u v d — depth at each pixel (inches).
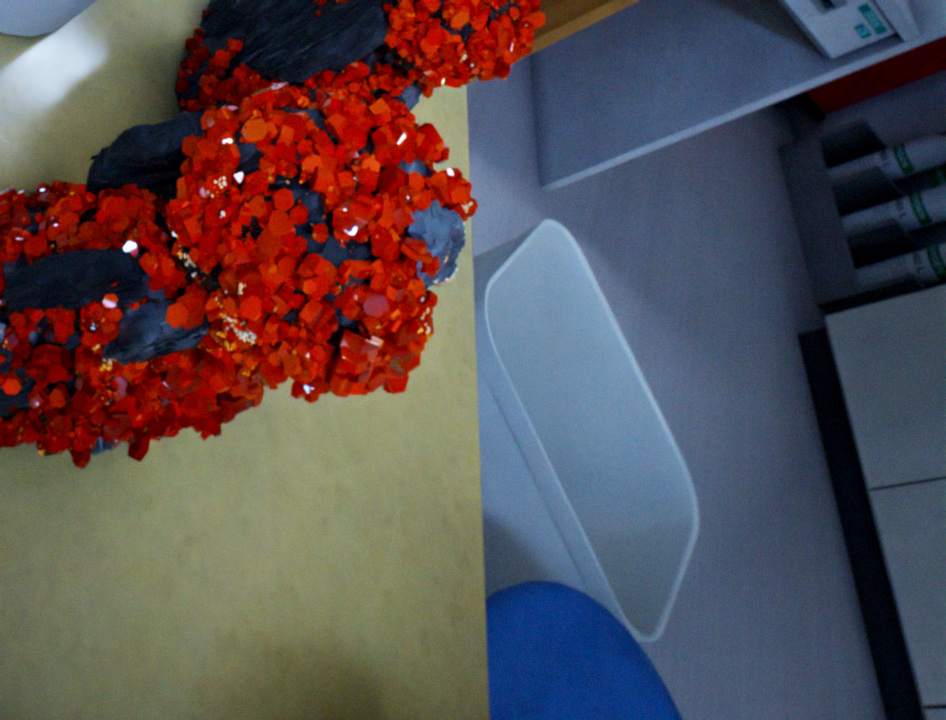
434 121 13.82
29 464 7.75
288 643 8.81
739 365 112.05
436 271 6.53
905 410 113.37
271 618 8.78
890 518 109.58
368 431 10.55
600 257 98.42
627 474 52.34
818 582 105.08
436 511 10.82
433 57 8.84
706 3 91.40
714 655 85.32
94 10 10.08
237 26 10.33
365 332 6.13
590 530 52.58
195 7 11.19
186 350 7.00
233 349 6.22
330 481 9.90
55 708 7.18
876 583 110.09
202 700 8.02
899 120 152.16
